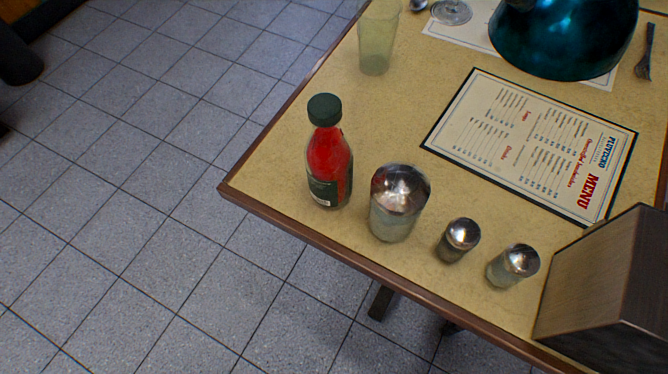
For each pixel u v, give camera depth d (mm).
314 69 687
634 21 594
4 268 1310
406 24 737
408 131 606
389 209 411
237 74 1737
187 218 1374
